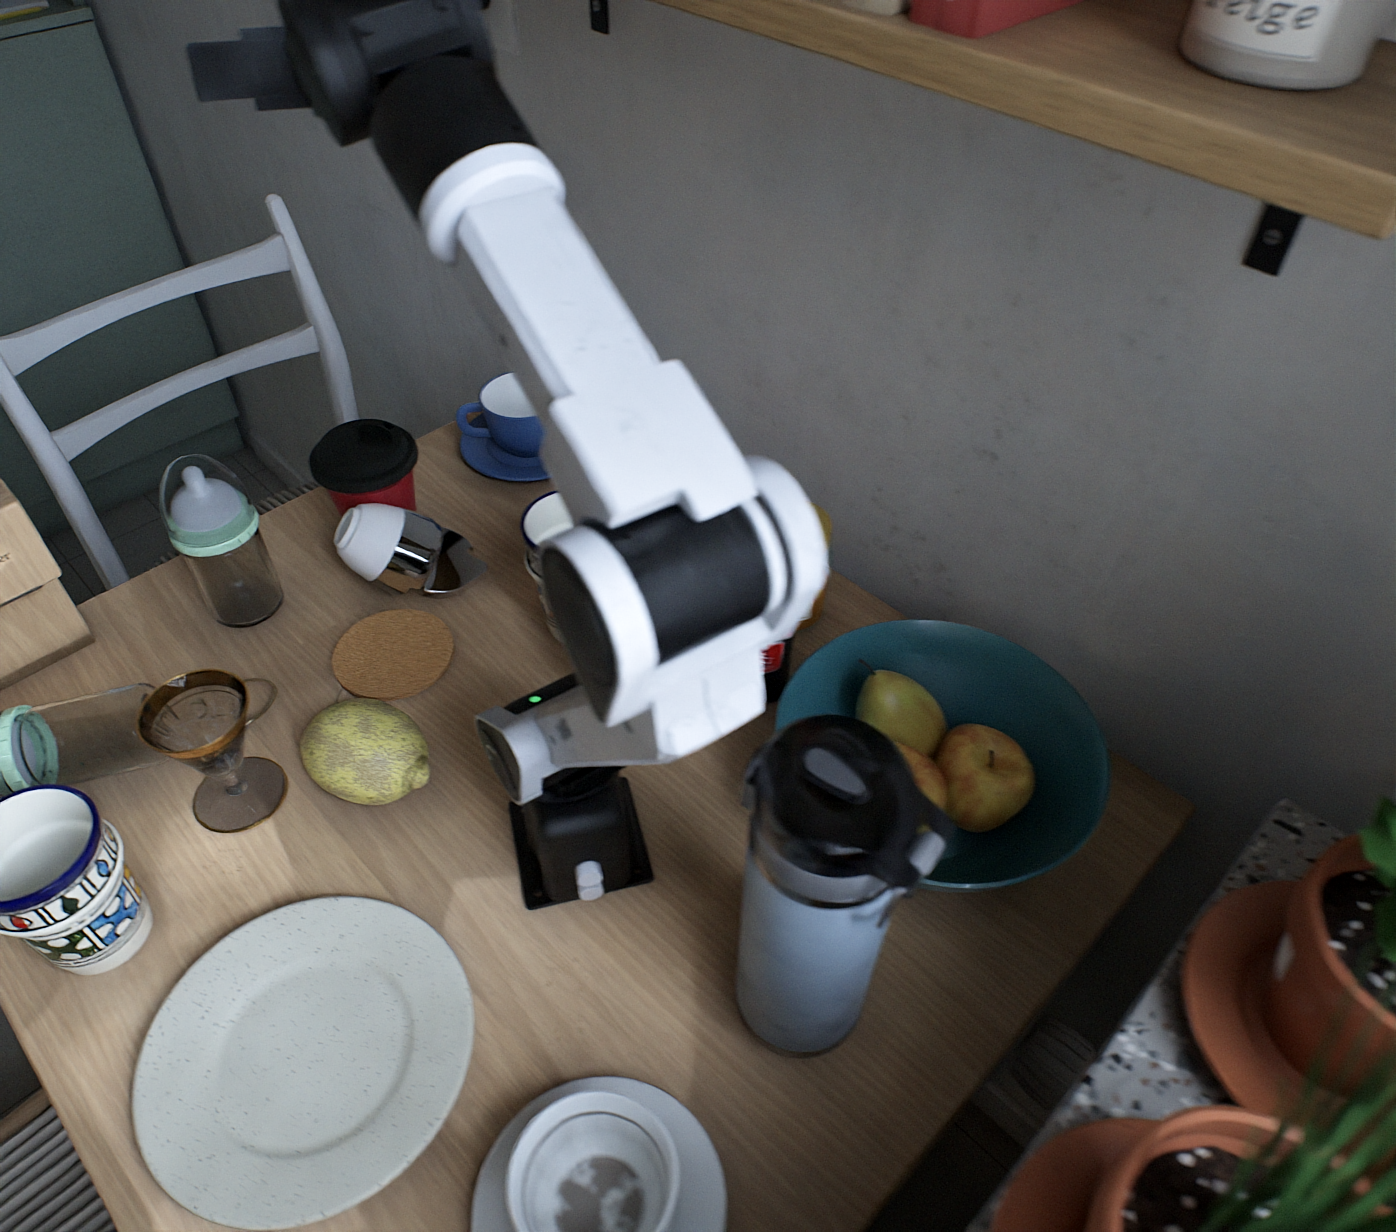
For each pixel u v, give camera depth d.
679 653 0.371
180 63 1.473
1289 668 0.669
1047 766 0.736
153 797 0.746
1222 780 0.759
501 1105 0.601
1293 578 0.635
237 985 0.636
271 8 1.196
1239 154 0.379
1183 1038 0.477
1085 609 0.771
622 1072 0.616
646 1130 0.544
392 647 0.847
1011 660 0.765
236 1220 0.538
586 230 0.976
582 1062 0.620
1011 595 0.819
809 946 0.506
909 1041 0.633
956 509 0.815
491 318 0.384
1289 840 0.554
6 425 1.825
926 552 0.866
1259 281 0.559
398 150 0.381
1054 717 0.743
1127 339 0.634
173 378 1.278
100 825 0.599
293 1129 0.583
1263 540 0.637
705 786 0.764
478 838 0.728
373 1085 0.601
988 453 0.762
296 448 2.024
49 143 1.645
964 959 0.671
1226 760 0.746
